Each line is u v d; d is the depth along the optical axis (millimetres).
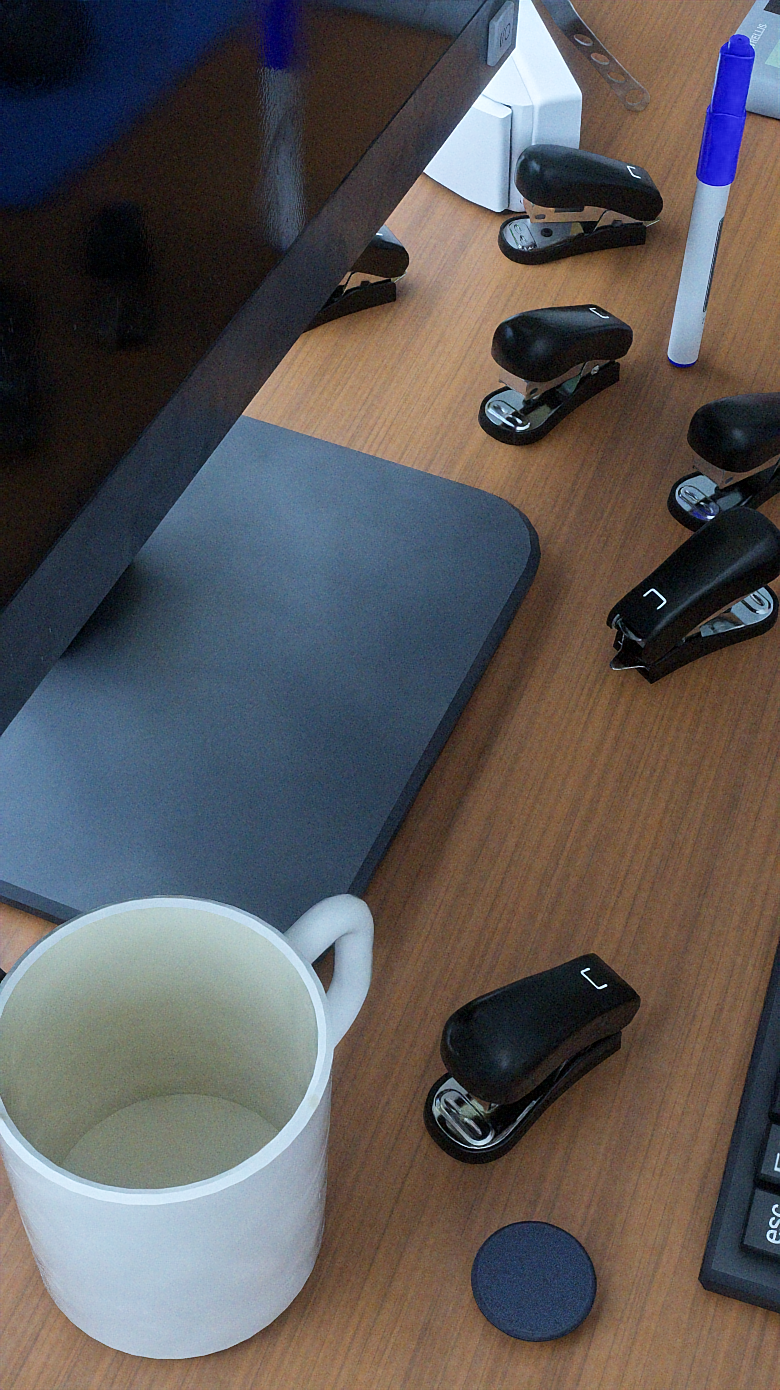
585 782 604
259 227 530
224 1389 474
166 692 607
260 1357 480
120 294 463
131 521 516
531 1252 490
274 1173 421
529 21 799
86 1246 430
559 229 788
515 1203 509
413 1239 501
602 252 787
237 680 612
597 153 834
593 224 791
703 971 559
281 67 509
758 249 792
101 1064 497
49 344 437
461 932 565
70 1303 468
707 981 556
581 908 572
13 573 457
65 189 421
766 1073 523
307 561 648
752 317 762
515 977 555
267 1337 483
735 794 602
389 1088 530
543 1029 499
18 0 379
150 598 634
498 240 787
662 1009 550
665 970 558
